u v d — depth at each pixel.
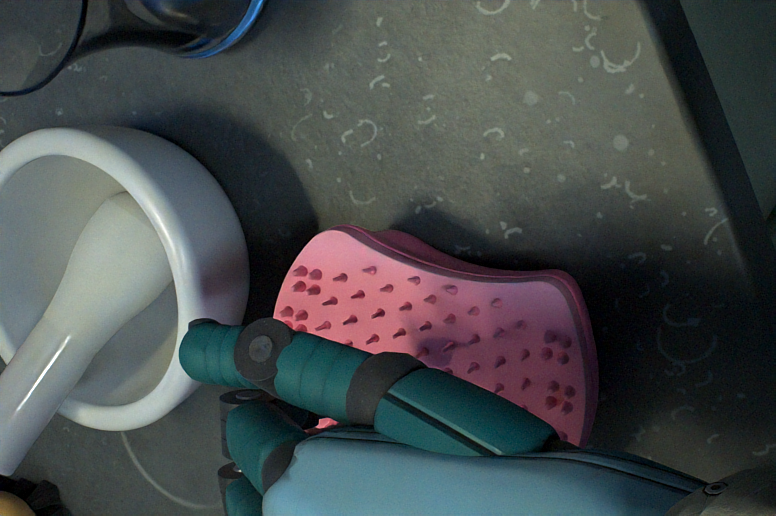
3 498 0.441
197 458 0.409
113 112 0.383
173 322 0.376
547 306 0.284
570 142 0.310
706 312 0.304
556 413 0.289
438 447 0.197
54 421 0.442
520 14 0.306
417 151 0.333
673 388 0.315
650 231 0.306
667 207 0.302
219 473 0.254
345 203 0.349
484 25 0.312
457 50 0.318
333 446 0.205
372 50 0.331
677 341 0.311
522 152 0.317
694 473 0.319
